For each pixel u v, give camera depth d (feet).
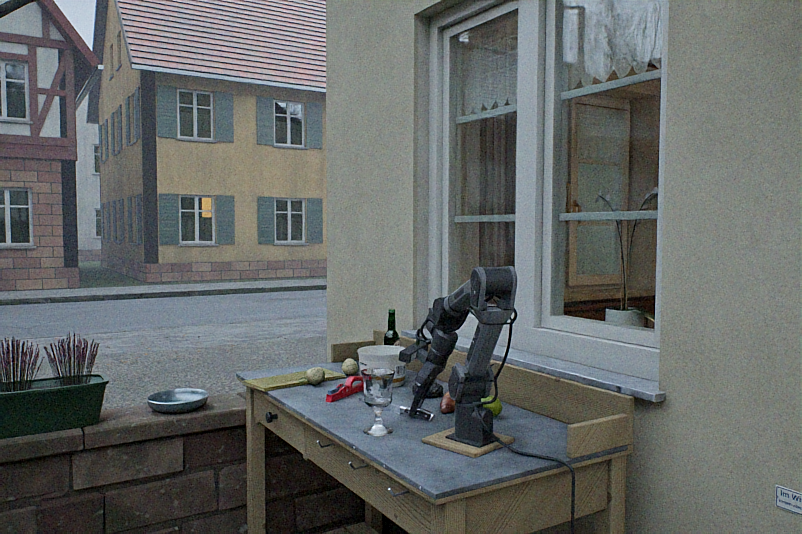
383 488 4.838
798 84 4.197
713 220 4.722
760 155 4.419
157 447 7.192
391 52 8.469
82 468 6.792
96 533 6.898
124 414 7.336
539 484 4.576
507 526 4.438
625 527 5.475
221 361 22.146
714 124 4.695
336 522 8.466
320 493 8.313
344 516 8.481
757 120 4.429
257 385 6.652
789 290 4.281
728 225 4.626
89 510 6.849
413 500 4.485
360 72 9.199
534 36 6.552
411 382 6.953
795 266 4.245
